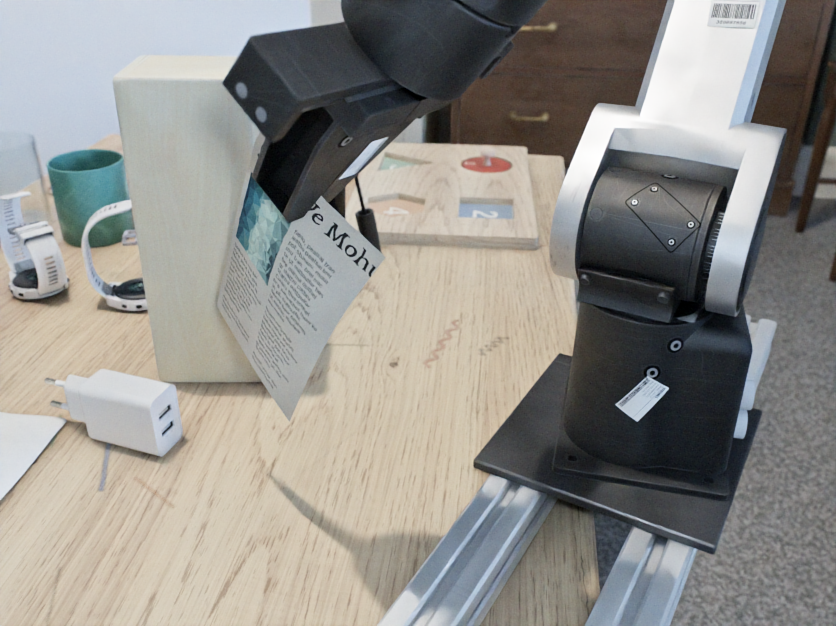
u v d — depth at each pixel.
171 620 0.392
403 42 0.276
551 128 2.198
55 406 0.523
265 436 0.518
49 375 0.576
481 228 0.782
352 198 0.848
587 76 2.132
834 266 1.866
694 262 0.372
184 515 0.455
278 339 0.405
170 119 0.479
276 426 0.527
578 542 0.440
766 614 1.046
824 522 1.194
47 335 0.624
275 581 0.414
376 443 0.513
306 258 0.371
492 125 2.214
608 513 0.412
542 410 0.483
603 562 1.121
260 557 0.428
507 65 2.134
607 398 0.420
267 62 0.248
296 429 0.525
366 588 0.411
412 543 0.438
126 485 0.476
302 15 1.302
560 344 0.620
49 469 0.488
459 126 2.228
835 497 1.241
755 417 0.479
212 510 0.459
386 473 0.488
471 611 0.371
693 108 0.392
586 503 0.416
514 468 0.437
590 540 0.442
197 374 0.565
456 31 0.271
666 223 0.375
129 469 0.489
